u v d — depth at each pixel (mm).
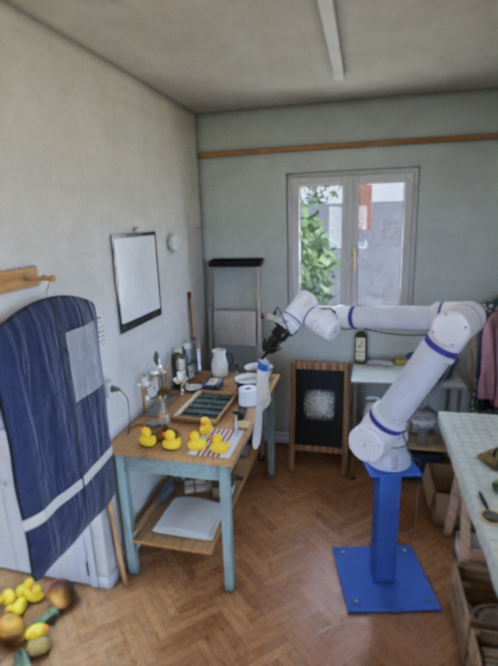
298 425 3298
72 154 1906
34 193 1693
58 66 1797
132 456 2146
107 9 1606
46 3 1540
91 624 2089
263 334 3559
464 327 1561
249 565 2427
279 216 3307
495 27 1863
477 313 1656
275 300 3469
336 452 3235
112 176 2216
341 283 3330
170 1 1566
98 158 2094
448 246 3084
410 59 2238
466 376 3267
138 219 2487
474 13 1727
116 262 2262
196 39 1910
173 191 2931
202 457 2070
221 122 3241
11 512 2323
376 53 2143
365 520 2755
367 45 2038
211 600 2207
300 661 1881
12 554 2400
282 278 3414
